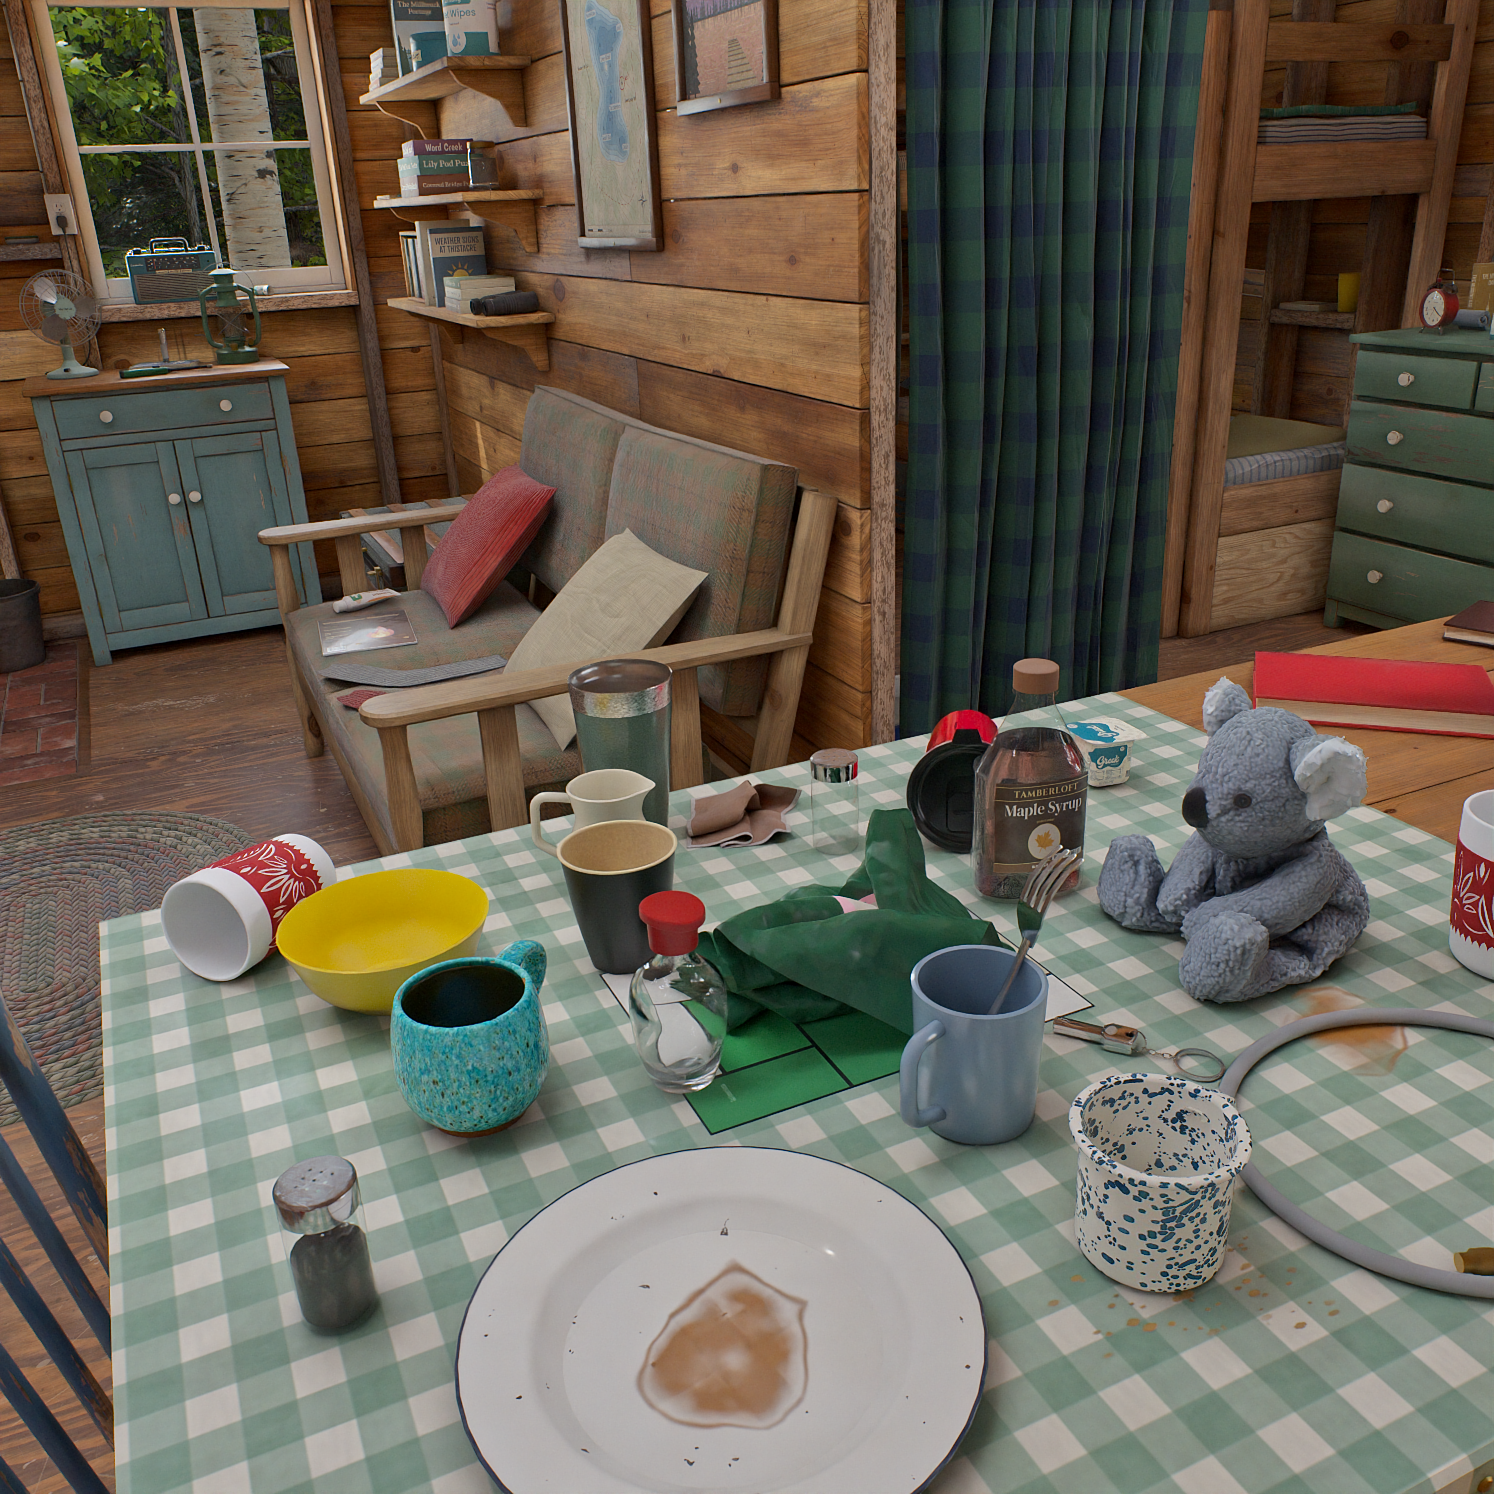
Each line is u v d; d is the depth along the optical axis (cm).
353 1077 89.3
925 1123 78.5
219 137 546.1
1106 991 95.0
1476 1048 87.1
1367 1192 75.3
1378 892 106.4
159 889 276.8
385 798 220.1
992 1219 74.5
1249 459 396.9
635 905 96.4
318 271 457.1
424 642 291.3
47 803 321.9
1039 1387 64.0
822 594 238.7
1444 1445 60.2
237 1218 77.2
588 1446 61.1
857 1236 71.7
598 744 114.7
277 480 424.5
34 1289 79.3
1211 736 97.9
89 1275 176.3
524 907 110.0
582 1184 75.5
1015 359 223.5
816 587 227.2
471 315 352.2
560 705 231.5
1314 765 88.2
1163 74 218.9
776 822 120.1
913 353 217.0
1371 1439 60.6
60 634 449.7
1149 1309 68.1
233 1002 98.5
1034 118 211.9
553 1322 67.7
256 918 98.8
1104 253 224.6
